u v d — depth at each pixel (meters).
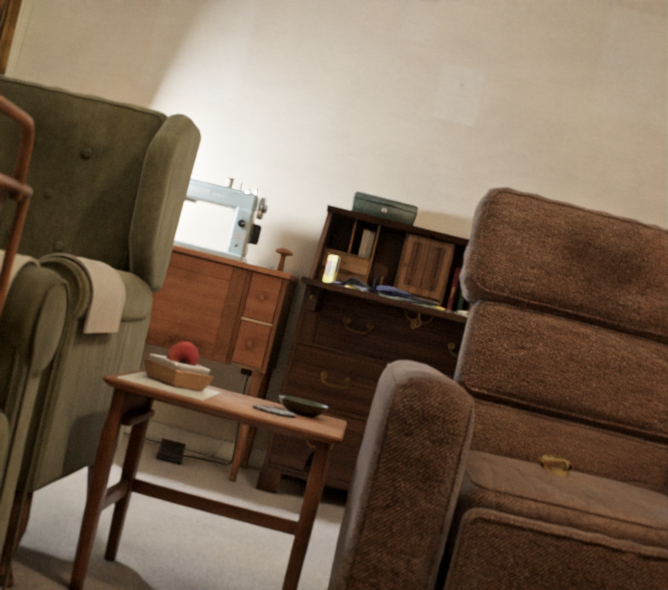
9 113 1.101
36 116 2.641
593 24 4.250
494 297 2.317
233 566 2.609
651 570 1.568
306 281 3.467
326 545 3.126
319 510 3.668
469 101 4.259
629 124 4.229
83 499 2.905
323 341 3.788
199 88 4.306
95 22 4.335
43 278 1.407
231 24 4.310
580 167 4.231
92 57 4.330
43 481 2.007
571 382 2.262
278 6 4.305
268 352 3.800
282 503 3.628
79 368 2.074
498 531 1.582
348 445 3.770
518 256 2.309
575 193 4.228
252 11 4.309
